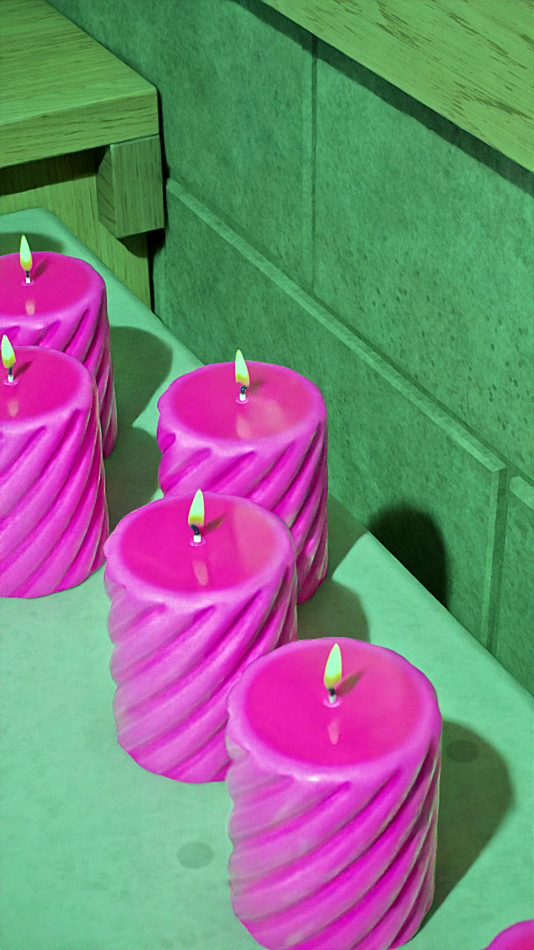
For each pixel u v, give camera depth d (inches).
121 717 26.57
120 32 45.49
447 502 36.64
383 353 37.94
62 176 44.98
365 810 21.85
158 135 44.41
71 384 29.06
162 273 47.80
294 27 36.80
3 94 43.42
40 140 42.81
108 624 25.68
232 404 28.47
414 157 33.94
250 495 28.05
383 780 21.56
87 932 23.89
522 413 32.98
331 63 35.89
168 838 25.32
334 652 22.04
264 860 22.60
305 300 40.26
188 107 42.94
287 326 41.29
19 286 31.87
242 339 43.96
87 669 28.41
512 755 26.67
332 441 40.92
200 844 25.22
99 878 24.70
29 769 26.52
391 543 39.63
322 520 29.32
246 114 40.11
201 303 45.71
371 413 38.64
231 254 43.00
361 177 36.06
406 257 35.29
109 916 24.12
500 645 36.32
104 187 45.10
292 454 27.86
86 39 46.51
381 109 34.58
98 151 44.75
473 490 35.49
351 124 35.83
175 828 25.48
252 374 29.26
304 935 23.04
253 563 24.97
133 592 24.60
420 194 34.12
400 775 21.73
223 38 40.05
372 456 39.23
